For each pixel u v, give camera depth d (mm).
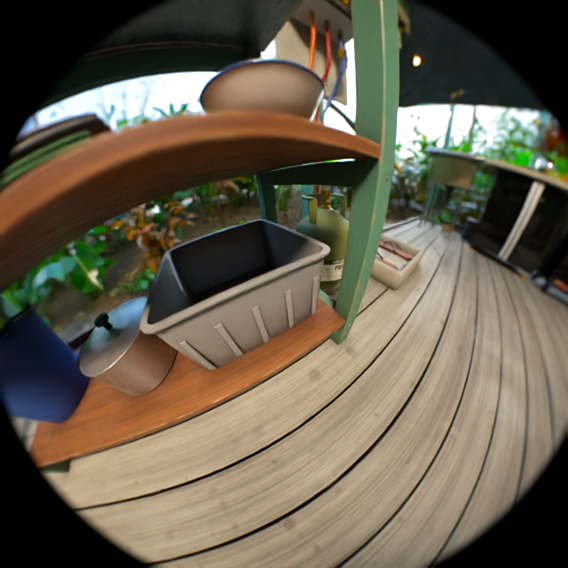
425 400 244
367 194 170
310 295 287
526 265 448
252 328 241
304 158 166
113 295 991
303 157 158
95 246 1044
